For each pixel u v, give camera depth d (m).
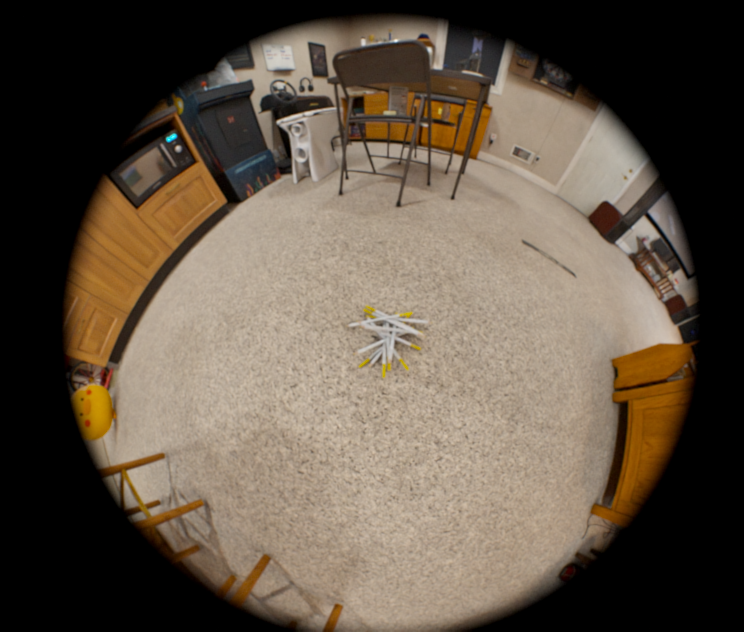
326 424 0.382
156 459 0.208
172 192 0.411
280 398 0.404
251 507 0.256
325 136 0.785
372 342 0.473
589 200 1.069
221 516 0.217
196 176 0.489
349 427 0.381
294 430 0.371
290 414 0.388
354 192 0.859
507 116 0.886
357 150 1.489
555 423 0.349
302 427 0.376
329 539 0.239
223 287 0.571
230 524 0.210
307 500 0.291
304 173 1.038
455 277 0.570
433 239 0.656
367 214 0.737
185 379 0.402
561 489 0.243
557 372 0.418
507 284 0.566
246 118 0.499
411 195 0.839
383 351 0.436
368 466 0.340
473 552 0.201
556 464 0.289
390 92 0.392
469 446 0.353
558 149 0.855
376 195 0.834
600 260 0.762
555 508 0.215
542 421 0.358
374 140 1.755
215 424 0.353
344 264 0.592
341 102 1.217
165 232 0.498
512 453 0.331
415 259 0.602
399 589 0.150
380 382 0.428
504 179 1.235
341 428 0.379
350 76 0.274
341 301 0.527
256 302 0.532
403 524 0.267
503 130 1.085
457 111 1.002
